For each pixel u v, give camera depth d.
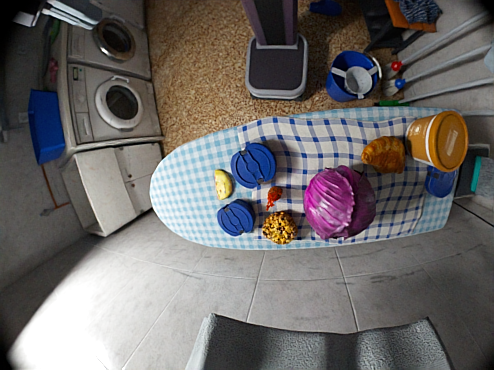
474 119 0.296
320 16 0.714
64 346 0.149
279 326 0.268
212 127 1.241
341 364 0.107
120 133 0.911
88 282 0.417
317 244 0.420
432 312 0.162
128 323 0.277
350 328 0.220
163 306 0.343
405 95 0.761
